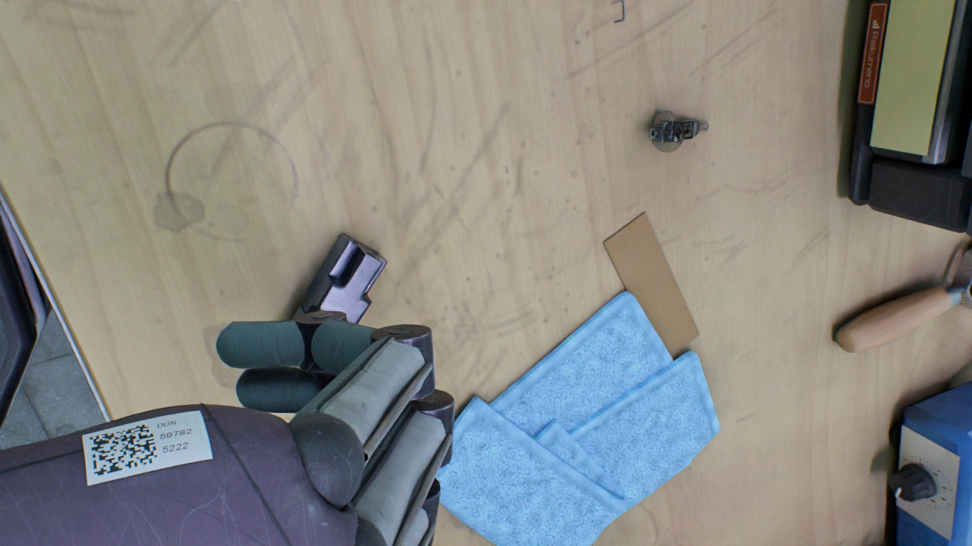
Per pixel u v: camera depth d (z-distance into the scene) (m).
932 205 0.435
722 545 0.580
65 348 1.179
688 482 0.540
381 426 0.130
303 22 0.330
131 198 0.327
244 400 0.200
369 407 0.131
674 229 0.455
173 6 0.309
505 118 0.384
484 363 0.433
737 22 0.421
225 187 0.340
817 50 0.450
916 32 0.411
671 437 0.503
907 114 0.426
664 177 0.438
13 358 0.918
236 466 0.102
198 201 0.338
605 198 0.427
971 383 0.606
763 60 0.437
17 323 0.909
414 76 0.357
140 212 0.330
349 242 0.356
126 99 0.313
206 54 0.319
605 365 0.463
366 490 0.135
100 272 0.332
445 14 0.353
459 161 0.382
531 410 0.453
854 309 0.546
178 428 0.103
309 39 0.333
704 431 0.514
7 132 0.302
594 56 0.392
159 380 0.359
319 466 0.111
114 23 0.303
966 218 0.422
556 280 0.433
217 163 0.336
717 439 0.537
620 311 0.454
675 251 0.461
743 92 0.440
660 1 0.397
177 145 0.327
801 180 0.482
